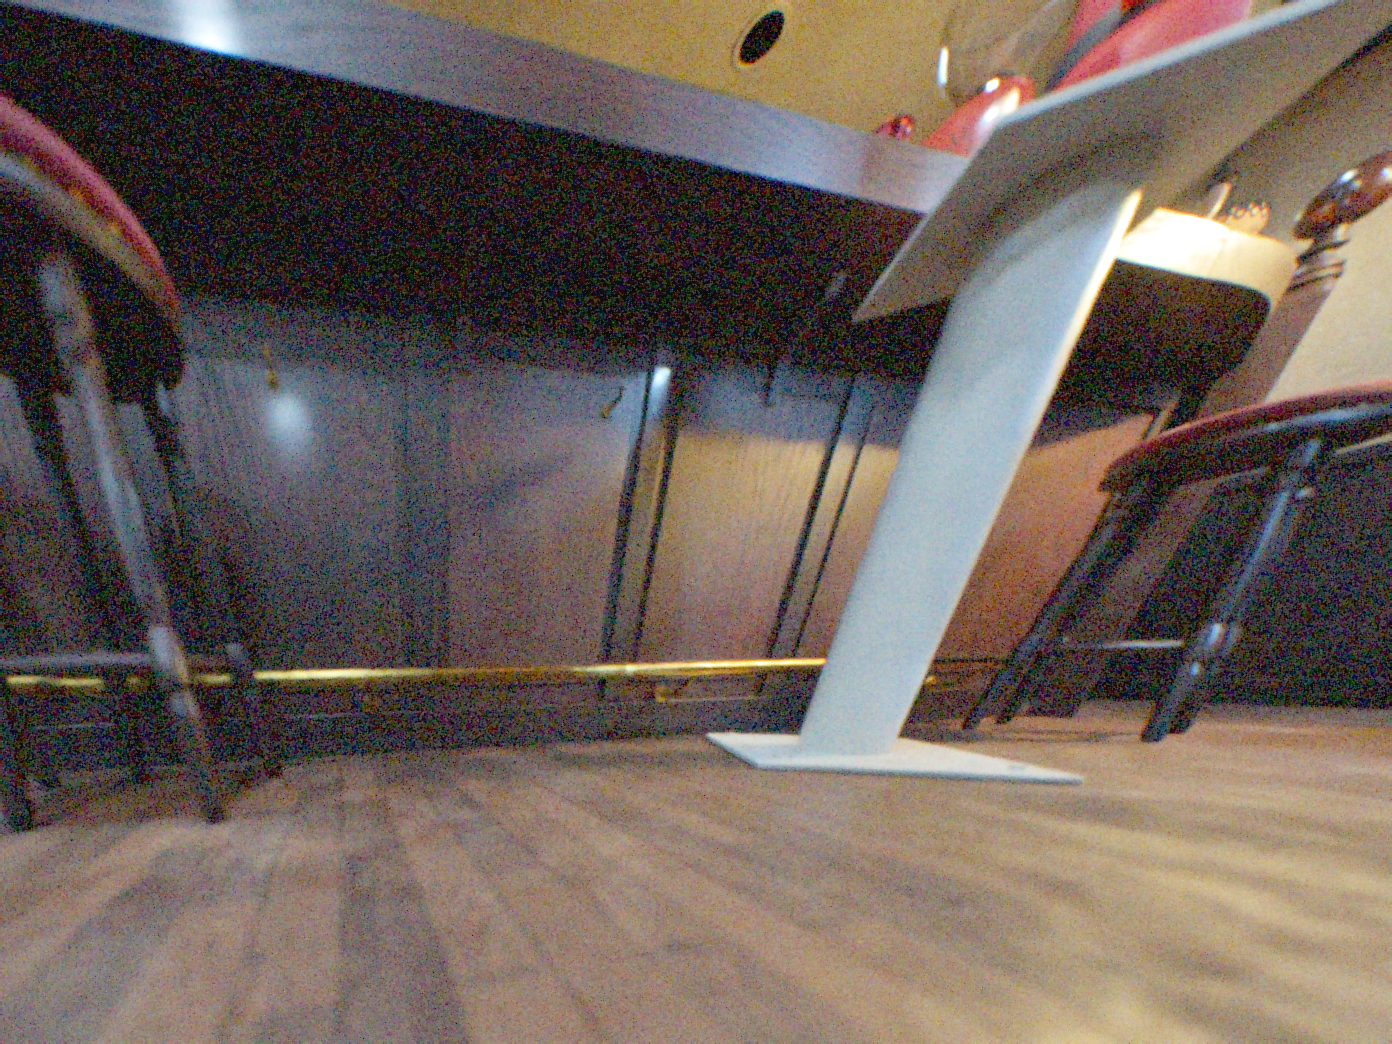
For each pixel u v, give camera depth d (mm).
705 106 600
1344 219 978
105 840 530
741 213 695
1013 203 587
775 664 1076
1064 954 280
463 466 883
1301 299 1021
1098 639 1337
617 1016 239
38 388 546
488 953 296
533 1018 239
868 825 513
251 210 671
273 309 741
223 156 601
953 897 351
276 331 753
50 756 940
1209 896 343
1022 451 653
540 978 270
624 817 564
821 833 493
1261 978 255
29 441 741
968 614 1293
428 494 887
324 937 319
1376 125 1412
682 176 640
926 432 693
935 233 633
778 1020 233
